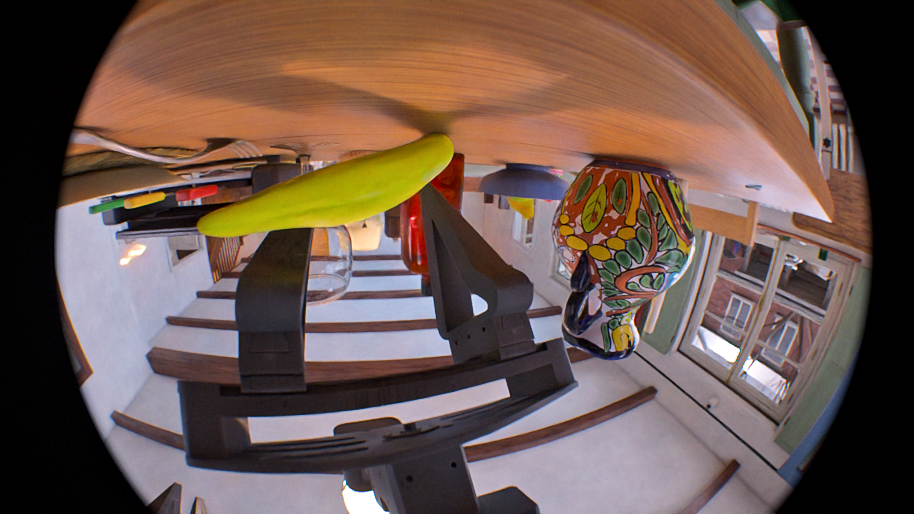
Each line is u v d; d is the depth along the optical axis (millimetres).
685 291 1928
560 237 243
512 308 108
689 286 1926
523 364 103
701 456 1364
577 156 263
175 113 53
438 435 71
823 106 272
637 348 2513
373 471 85
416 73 59
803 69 157
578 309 224
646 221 185
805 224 359
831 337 631
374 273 5019
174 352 1793
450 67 55
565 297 3898
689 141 87
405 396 77
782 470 539
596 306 245
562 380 108
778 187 119
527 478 1534
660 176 191
